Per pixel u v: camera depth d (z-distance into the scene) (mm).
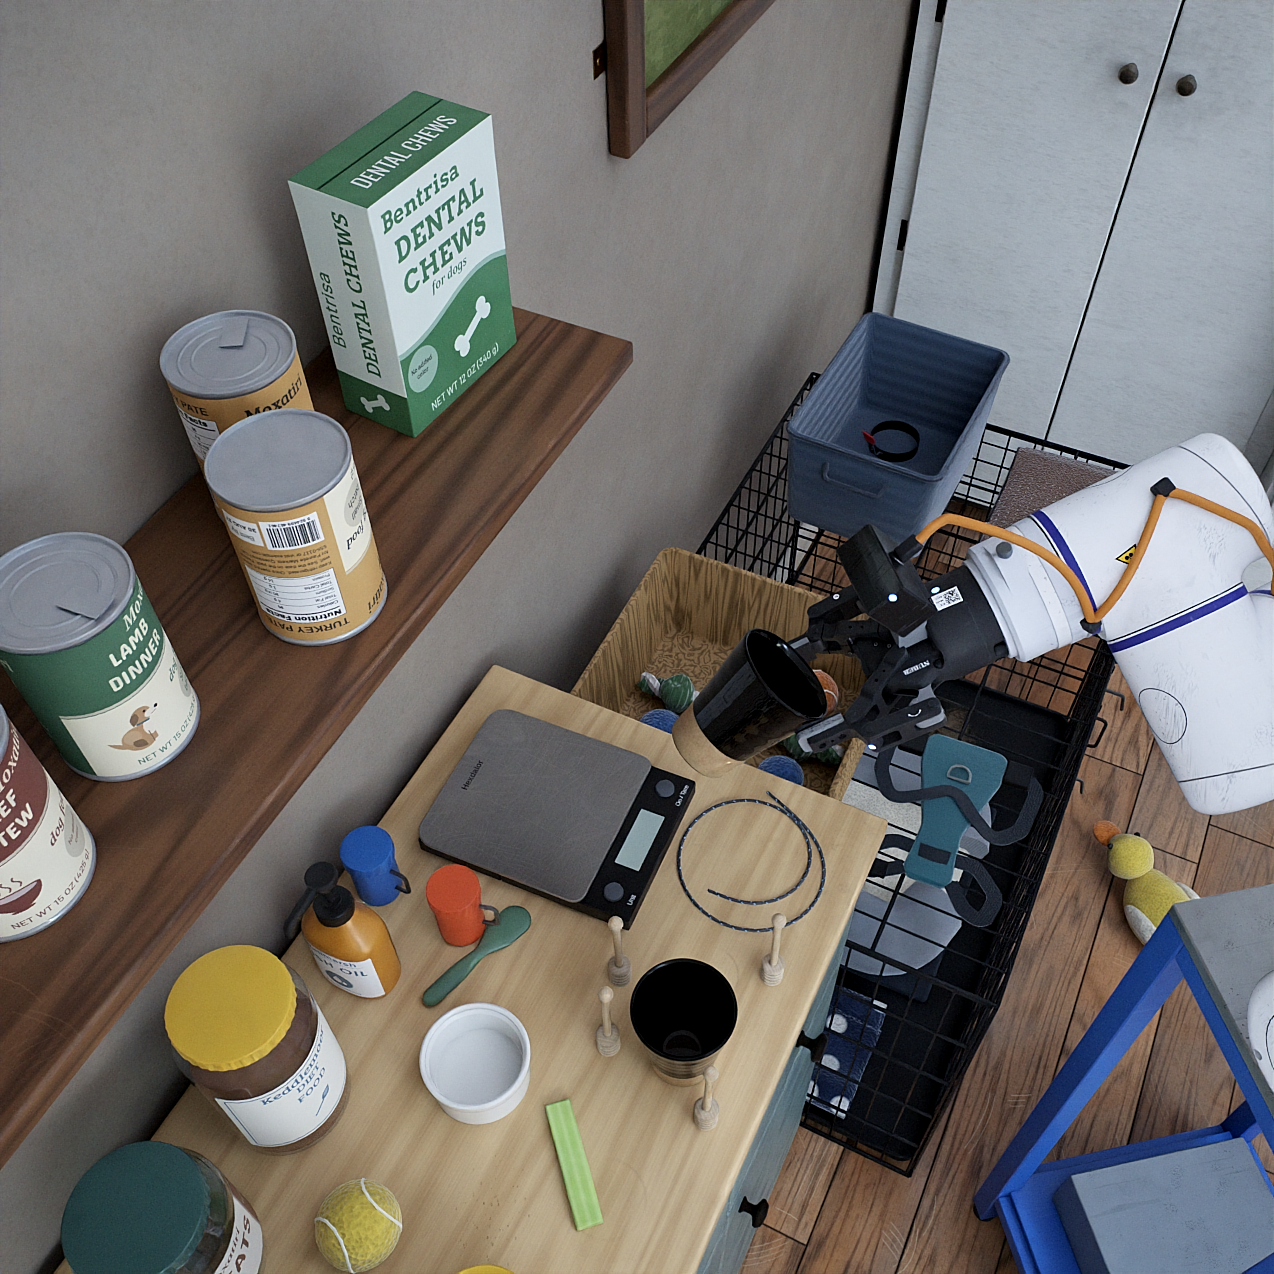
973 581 902
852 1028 1967
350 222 718
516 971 1112
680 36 1229
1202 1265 1552
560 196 1146
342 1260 922
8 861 573
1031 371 2308
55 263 663
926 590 872
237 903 1060
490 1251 969
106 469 748
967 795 1519
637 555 1696
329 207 719
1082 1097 1416
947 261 2224
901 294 2315
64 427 708
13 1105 562
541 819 1174
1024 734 2338
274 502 642
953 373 1856
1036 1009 2021
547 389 865
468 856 1151
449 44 912
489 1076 1048
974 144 2049
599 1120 1030
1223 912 1101
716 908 1148
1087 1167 1724
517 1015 1087
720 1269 1348
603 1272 958
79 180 659
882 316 1850
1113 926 2110
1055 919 2119
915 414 1939
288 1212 989
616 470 1515
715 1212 985
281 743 683
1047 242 2113
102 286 697
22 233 638
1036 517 902
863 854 1180
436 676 1258
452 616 1244
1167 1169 1624
